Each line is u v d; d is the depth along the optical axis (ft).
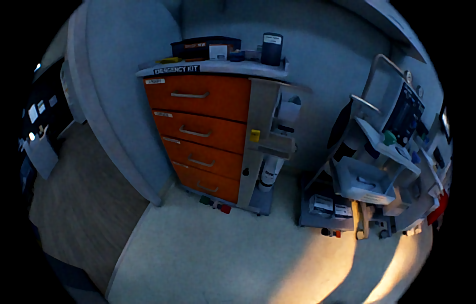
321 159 3.218
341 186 1.632
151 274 1.779
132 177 2.027
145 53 1.483
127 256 1.905
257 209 2.664
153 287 1.555
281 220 2.960
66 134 5.508
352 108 2.016
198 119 1.456
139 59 1.438
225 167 1.929
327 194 2.909
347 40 1.167
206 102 1.267
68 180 2.780
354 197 1.471
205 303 1.525
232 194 2.469
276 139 1.376
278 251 2.423
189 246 2.432
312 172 3.643
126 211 2.739
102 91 1.069
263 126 1.230
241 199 2.433
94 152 4.179
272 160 2.208
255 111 1.148
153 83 1.249
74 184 2.778
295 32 1.508
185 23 1.777
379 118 1.132
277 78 0.880
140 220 2.652
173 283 1.754
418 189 1.172
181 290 1.670
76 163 3.544
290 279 1.918
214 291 1.759
